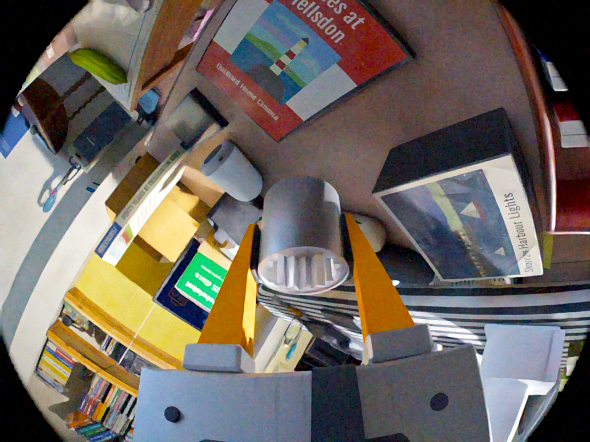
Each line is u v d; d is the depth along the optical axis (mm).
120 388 1274
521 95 132
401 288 428
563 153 133
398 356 92
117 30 252
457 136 180
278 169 380
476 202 173
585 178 127
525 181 148
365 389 73
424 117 207
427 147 205
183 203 586
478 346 392
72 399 1250
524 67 85
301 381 78
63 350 1196
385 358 92
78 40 290
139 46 272
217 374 84
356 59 181
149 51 286
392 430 62
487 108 162
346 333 725
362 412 68
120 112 1441
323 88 221
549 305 215
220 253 661
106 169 1636
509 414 214
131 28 244
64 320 1244
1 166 1047
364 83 197
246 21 187
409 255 358
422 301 381
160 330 1795
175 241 558
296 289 157
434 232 226
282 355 1800
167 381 82
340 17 154
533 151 160
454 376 69
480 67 139
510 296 269
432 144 202
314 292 158
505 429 203
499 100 150
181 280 615
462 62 145
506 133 136
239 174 364
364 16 145
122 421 1245
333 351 2059
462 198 178
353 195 347
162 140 469
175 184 578
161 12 215
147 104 1536
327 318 639
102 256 330
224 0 184
